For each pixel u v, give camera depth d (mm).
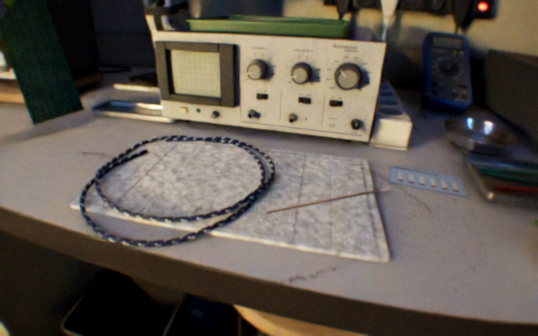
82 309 722
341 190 334
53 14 571
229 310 936
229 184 340
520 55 578
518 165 382
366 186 342
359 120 419
